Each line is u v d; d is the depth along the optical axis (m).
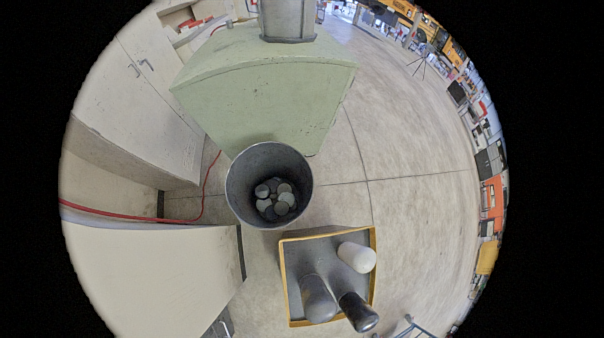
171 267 0.289
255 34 0.350
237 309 0.869
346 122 1.231
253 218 0.710
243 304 0.884
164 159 0.667
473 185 0.975
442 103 1.497
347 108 1.276
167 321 0.159
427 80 1.729
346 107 1.279
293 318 0.465
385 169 1.113
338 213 1.043
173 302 0.228
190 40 0.473
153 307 0.146
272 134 0.699
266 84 0.386
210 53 0.322
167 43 0.351
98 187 0.319
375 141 1.180
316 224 1.031
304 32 0.260
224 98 0.415
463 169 1.076
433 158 1.132
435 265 0.814
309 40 0.298
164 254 0.278
